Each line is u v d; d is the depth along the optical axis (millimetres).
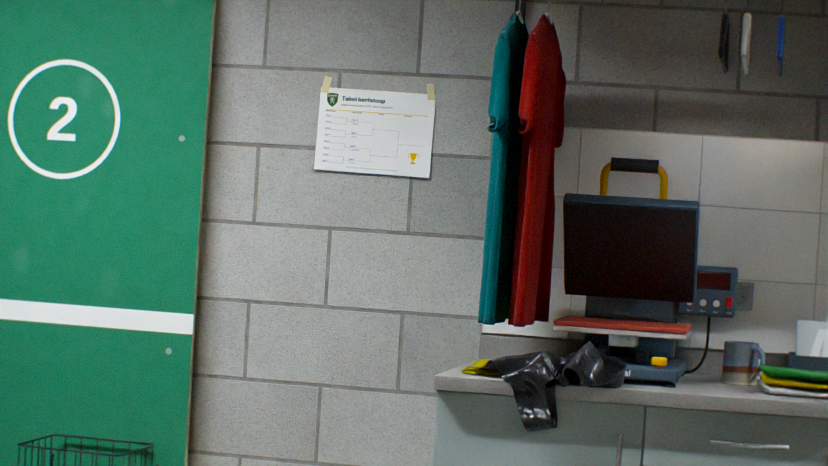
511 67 4404
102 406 4960
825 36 4684
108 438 4956
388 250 4885
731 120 4727
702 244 4734
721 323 4724
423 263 4869
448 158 4858
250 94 4954
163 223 4930
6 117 5013
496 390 4200
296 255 4930
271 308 4941
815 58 4689
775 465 4116
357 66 4902
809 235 4685
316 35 4923
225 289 4964
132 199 4946
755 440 4125
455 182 4854
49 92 4991
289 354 4932
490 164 4390
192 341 4916
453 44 4857
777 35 4706
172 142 4927
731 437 4134
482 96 4843
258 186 4949
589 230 4463
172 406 4924
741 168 4717
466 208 4849
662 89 4759
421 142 4866
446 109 4859
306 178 4926
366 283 4896
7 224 5011
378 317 4889
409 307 4875
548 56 4445
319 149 4914
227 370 4962
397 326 4880
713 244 4729
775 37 4707
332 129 4909
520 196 4358
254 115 4952
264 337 4944
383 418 4886
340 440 4906
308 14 4927
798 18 4697
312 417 4920
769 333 4702
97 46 4967
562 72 4722
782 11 4415
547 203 4648
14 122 5009
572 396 4169
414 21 4876
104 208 4960
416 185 4873
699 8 4742
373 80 4895
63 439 4979
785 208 4696
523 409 4168
